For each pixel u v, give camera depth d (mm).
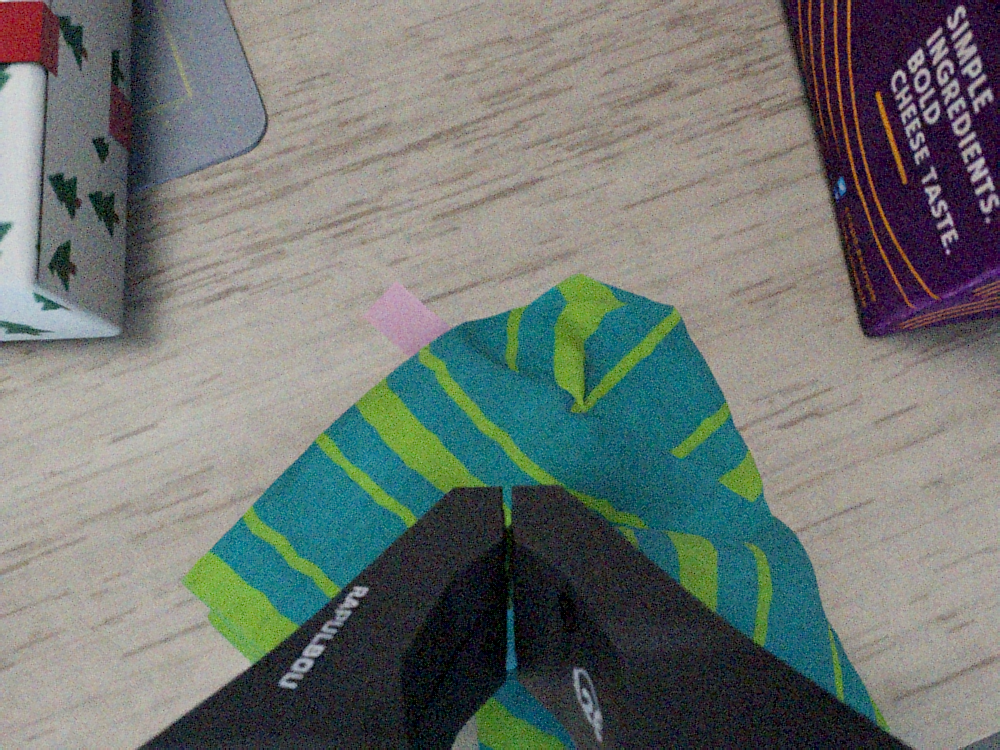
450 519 122
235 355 229
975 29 160
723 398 222
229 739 76
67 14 198
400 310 231
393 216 236
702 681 82
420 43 245
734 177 240
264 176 237
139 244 233
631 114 243
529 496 130
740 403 229
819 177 241
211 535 220
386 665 87
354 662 87
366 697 82
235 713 80
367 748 74
